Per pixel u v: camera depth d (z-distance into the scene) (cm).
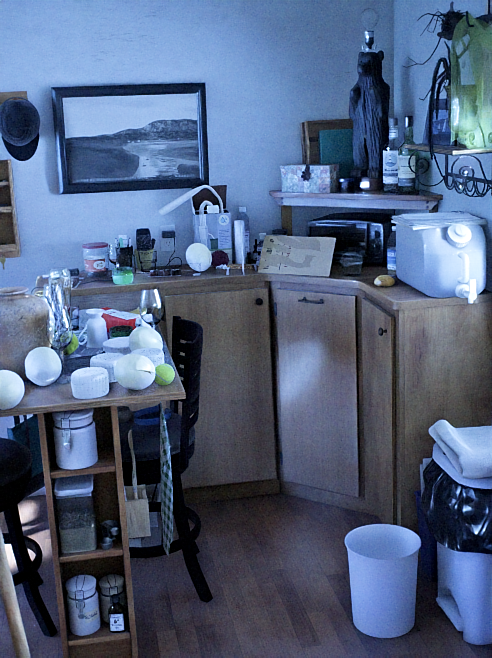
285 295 386.4
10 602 162.4
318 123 411.7
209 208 404.0
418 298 330.4
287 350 392.2
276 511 403.5
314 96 412.3
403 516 348.0
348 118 417.3
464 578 298.0
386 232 388.8
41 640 316.0
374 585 301.9
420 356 333.9
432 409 339.7
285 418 401.1
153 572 357.2
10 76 388.6
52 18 386.1
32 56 388.2
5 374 262.5
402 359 333.0
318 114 414.5
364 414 375.8
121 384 276.6
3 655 308.6
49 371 282.6
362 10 407.2
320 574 349.6
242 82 405.5
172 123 399.6
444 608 315.8
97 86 392.1
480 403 342.5
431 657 296.1
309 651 302.3
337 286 371.1
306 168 398.6
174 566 360.9
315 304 378.9
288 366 393.8
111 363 286.1
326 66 410.2
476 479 285.3
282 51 405.4
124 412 333.8
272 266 389.0
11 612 162.7
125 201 408.8
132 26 392.3
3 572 161.4
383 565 298.8
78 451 281.5
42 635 319.0
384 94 388.0
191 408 319.2
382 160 395.5
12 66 387.8
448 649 299.8
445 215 337.0
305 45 406.5
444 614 319.5
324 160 409.9
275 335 396.4
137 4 390.6
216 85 403.9
